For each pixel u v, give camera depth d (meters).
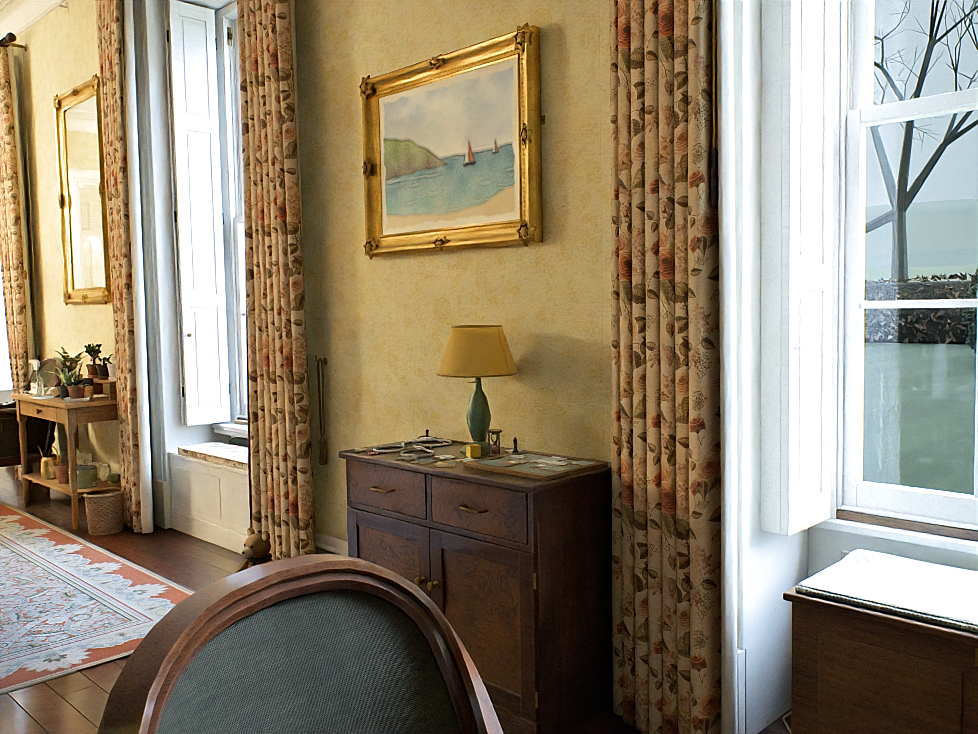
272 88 3.749
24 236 6.425
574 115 2.812
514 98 2.962
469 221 3.155
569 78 2.818
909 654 2.059
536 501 2.447
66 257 5.972
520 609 2.492
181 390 5.111
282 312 3.815
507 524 2.508
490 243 3.045
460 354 2.876
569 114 2.827
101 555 4.554
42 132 6.263
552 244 2.912
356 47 3.601
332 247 3.809
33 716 2.750
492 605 2.585
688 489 2.381
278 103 3.742
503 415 3.125
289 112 3.730
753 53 2.403
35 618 3.625
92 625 3.534
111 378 5.278
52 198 6.202
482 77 3.064
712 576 2.360
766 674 2.585
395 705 1.103
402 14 3.383
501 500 2.520
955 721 1.991
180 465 5.013
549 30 2.865
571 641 2.581
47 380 6.241
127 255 4.917
